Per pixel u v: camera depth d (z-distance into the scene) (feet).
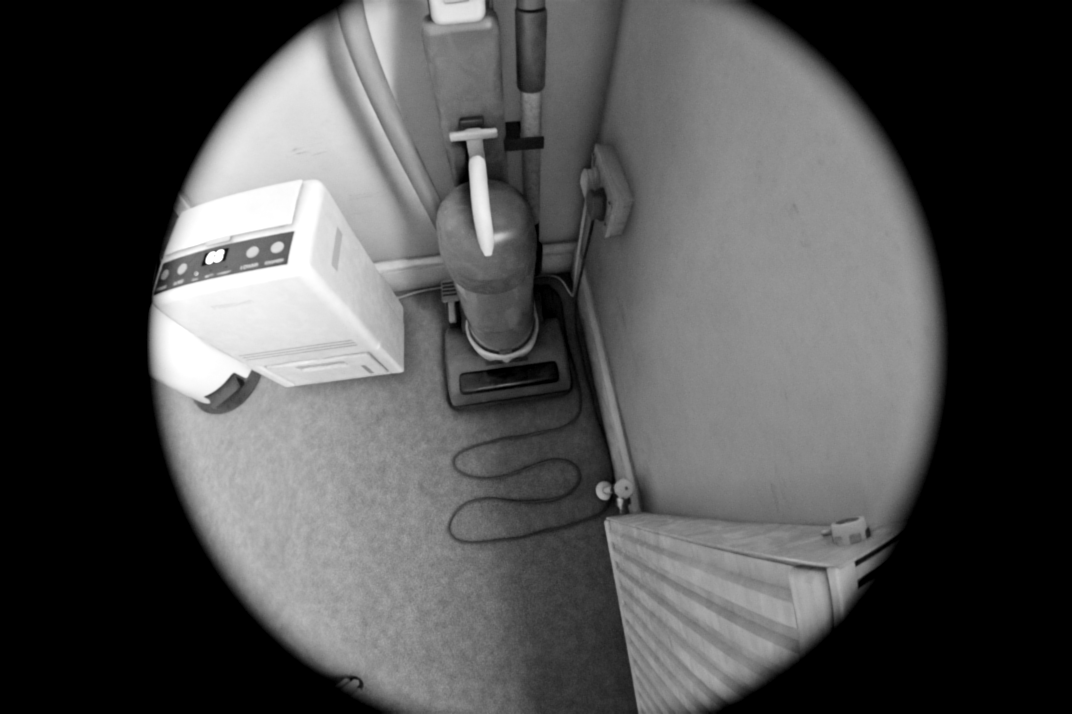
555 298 3.457
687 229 1.359
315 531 2.522
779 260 0.902
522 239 1.607
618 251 2.210
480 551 2.548
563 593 2.456
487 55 1.214
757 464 1.096
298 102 1.687
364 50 1.181
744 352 1.110
